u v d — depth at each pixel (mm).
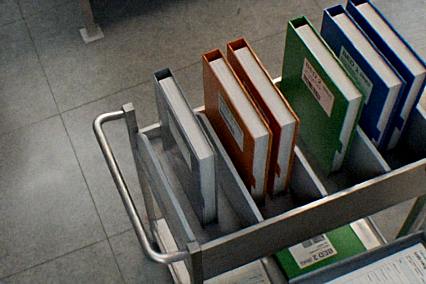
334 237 1901
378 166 1356
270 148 1290
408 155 1512
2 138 2599
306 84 1429
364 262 1204
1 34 2936
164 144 1587
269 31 2696
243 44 1404
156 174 1462
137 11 2883
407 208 2163
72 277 2213
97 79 2695
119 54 2755
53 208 2378
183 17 2818
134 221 1334
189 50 2706
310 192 1387
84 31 2859
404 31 2586
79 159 2483
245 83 1367
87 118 2588
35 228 2343
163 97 1351
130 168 2424
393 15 2642
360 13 1381
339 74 1309
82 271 2219
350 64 1378
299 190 1454
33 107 2664
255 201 1487
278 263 1921
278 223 1317
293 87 1512
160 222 2061
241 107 1301
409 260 1191
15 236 2337
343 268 1204
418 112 1402
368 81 1328
